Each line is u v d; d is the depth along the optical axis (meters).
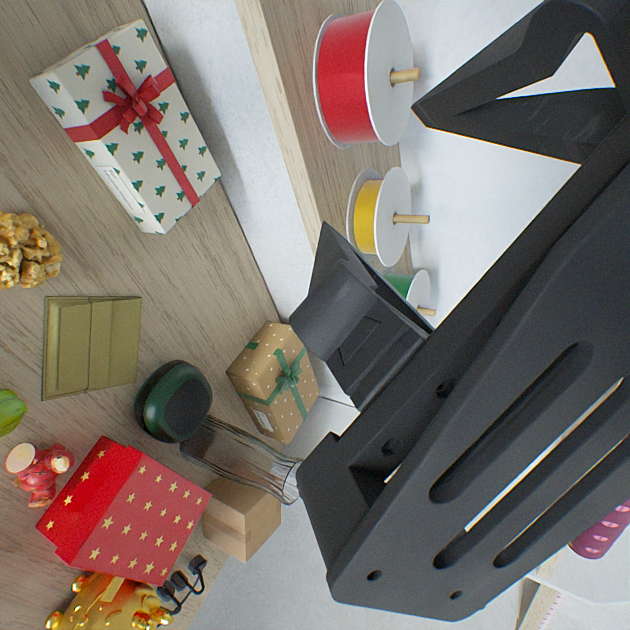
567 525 0.077
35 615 0.488
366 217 0.364
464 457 0.083
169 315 0.585
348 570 0.062
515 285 0.065
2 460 0.428
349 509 0.069
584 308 0.051
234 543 0.684
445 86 0.125
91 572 0.545
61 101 0.391
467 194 0.442
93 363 0.488
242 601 1.547
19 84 0.386
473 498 0.063
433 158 0.432
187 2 0.453
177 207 0.505
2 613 0.454
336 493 0.072
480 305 0.068
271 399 0.715
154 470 0.494
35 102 0.400
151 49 0.441
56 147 0.422
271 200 0.608
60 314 0.447
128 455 0.483
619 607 1.041
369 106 0.275
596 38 0.079
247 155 0.569
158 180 0.476
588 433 0.066
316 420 0.956
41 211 0.420
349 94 0.280
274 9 0.240
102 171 0.451
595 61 0.315
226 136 0.563
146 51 0.437
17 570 0.461
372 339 0.083
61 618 0.503
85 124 0.401
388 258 0.389
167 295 0.576
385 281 0.134
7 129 0.384
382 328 0.082
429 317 0.606
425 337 0.083
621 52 0.078
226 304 0.684
